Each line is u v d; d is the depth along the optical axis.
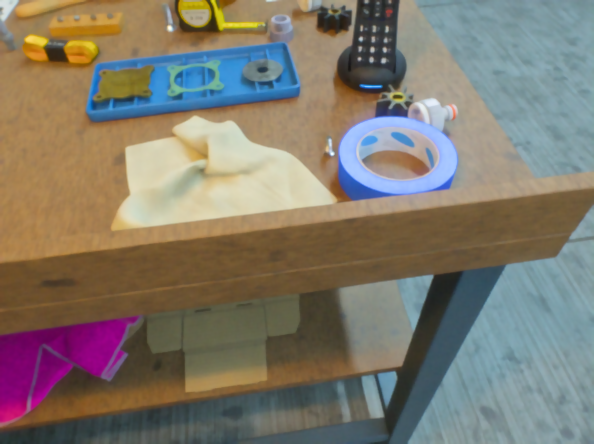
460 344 0.626
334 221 0.345
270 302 0.891
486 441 1.128
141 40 0.650
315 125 0.514
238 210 0.430
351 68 0.540
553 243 0.415
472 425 1.153
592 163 1.767
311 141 0.496
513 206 0.363
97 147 0.498
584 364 1.249
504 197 0.355
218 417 1.180
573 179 0.365
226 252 0.354
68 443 1.147
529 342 1.294
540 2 2.660
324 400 1.202
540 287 1.411
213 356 0.821
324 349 0.828
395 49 0.523
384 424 0.969
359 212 0.348
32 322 0.388
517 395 1.199
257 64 0.577
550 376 1.230
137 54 0.625
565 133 1.887
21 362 0.822
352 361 0.812
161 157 0.483
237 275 0.380
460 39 2.404
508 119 1.956
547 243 0.413
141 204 0.411
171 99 0.547
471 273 0.484
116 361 0.817
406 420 0.871
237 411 1.188
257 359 0.815
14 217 0.433
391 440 0.969
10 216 0.434
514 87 2.109
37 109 0.546
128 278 0.361
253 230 0.339
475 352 1.279
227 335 0.847
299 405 1.195
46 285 0.352
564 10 2.589
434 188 0.404
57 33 0.659
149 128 0.518
